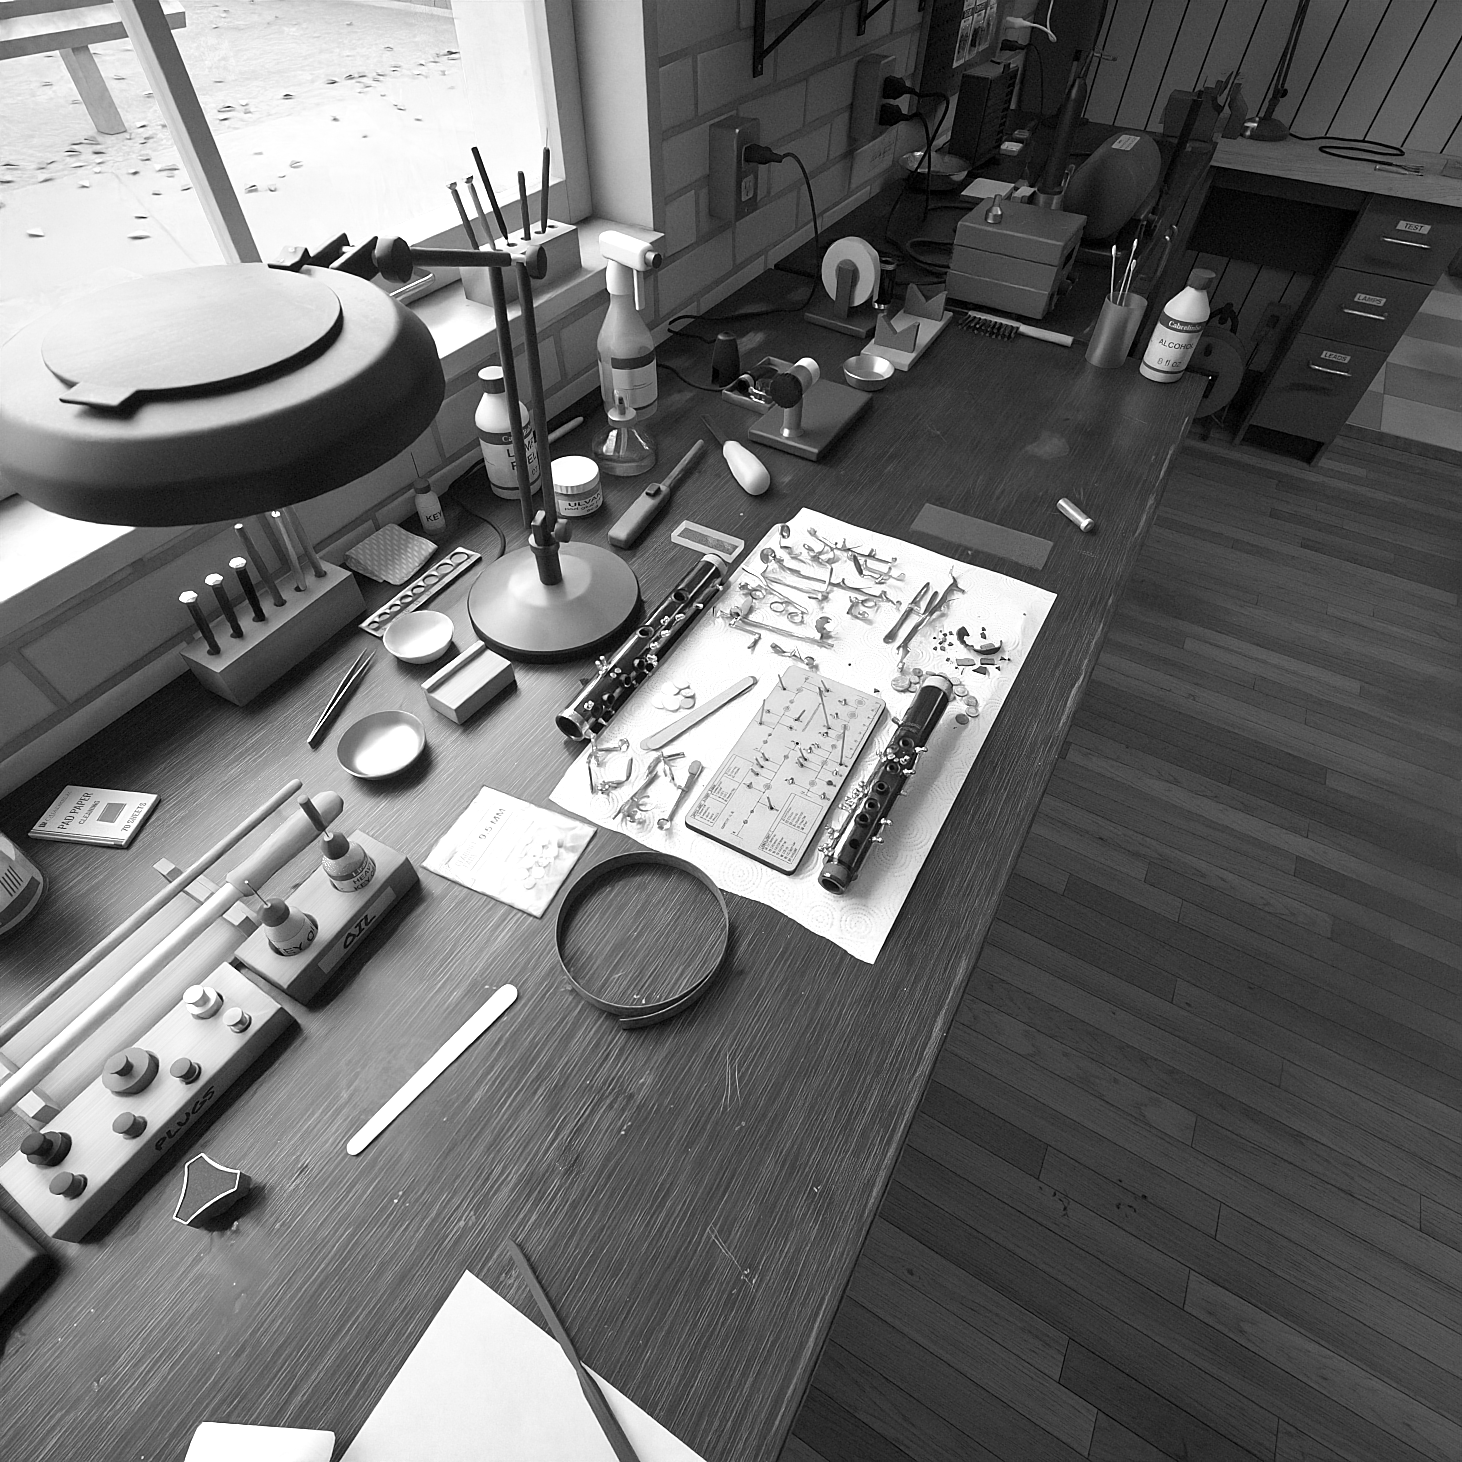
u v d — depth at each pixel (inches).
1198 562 90.26
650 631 29.22
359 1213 18.26
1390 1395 43.37
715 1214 18.40
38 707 25.71
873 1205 18.59
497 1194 18.56
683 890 23.75
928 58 62.22
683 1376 16.52
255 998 20.45
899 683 28.91
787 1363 16.69
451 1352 16.66
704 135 43.50
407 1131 19.38
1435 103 85.24
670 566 33.53
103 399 11.27
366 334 13.14
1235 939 60.52
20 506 25.85
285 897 23.33
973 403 43.01
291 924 20.53
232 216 28.57
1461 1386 43.68
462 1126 19.48
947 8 61.62
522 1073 20.31
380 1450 15.67
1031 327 48.03
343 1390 16.26
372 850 22.97
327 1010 21.23
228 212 28.41
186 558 27.92
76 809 24.85
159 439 11.16
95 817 24.67
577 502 34.91
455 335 34.38
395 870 22.60
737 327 48.38
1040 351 47.18
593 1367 16.58
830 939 22.83
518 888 23.67
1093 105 99.49
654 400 40.90
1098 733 73.49
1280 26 87.23
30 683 25.24
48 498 11.60
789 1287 17.54
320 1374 16.41
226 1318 16.96
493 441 34.07
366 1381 16.36
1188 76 93.47
